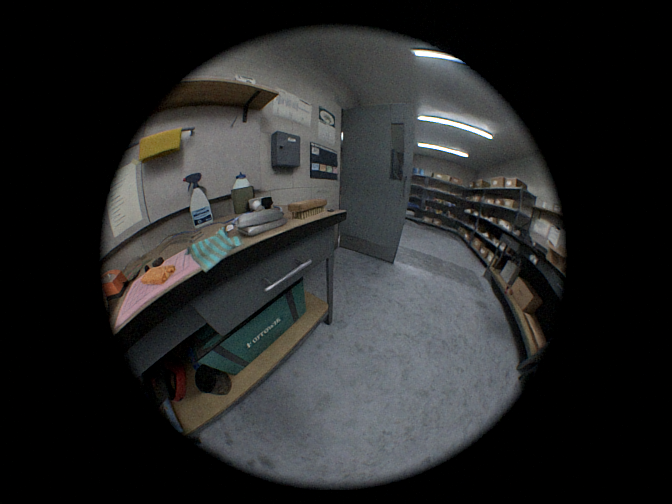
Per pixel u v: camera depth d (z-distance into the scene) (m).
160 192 0.174
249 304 0.249
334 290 1.183
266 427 0.202
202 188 0.373
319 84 0.509
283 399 0.381
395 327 0.816
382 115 0.780
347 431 0.237
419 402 0.308
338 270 1.458
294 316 0.621
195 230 0.352
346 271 1.444
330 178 1.258
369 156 1.134
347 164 1.316
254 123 0.410
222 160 0.396
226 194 0.506
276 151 0.615
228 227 0.283
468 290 1.034
